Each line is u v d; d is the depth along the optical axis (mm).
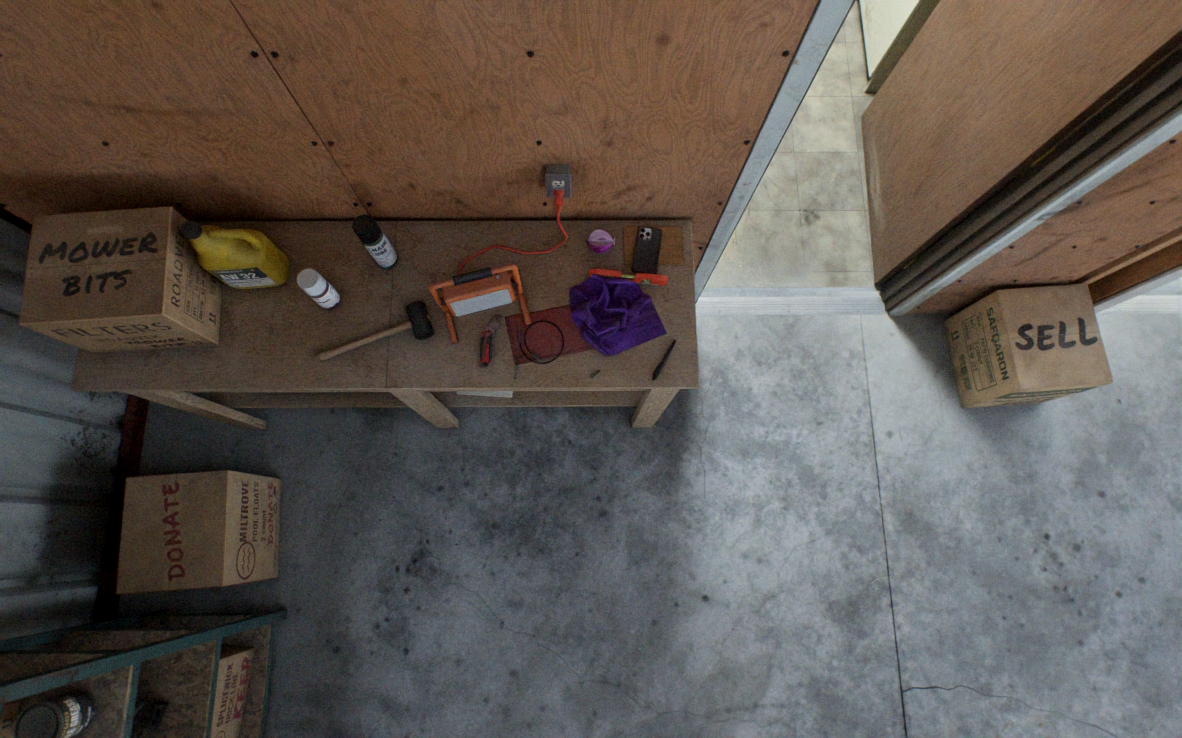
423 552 2606
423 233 1927
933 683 2502
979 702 2487
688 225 1936
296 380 1823
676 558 2605
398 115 1466
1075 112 1711
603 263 1907
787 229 2936
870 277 2884
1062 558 2611
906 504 2658
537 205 1874
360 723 2461
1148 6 1496
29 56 1279
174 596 2564
